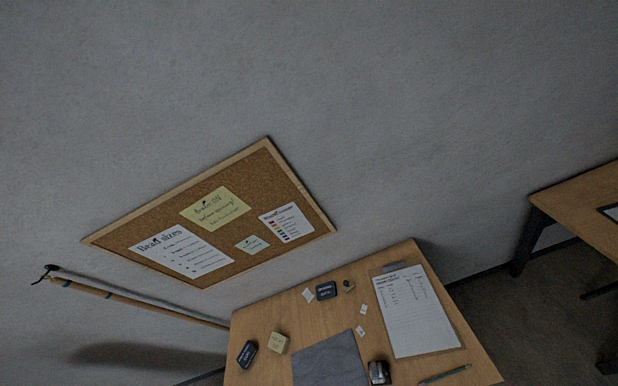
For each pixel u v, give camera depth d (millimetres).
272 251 807
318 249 877
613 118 696
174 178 547
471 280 1447
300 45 412
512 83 548
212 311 1060
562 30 484
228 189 586
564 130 691
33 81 375
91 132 444
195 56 394
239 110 469
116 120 438
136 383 1583
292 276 981
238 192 598
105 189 532
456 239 1038
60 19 333
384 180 689
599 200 768
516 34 472
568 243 1333
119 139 463
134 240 644
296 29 395
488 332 1257
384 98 511
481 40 466
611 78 593
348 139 566
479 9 428
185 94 430
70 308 828
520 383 1088
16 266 641
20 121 409
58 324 885
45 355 1040
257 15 372
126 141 468
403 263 881
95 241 619
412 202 789
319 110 501
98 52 366
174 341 1213
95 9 333
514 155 725
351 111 517
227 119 477
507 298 1318
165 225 628
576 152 775
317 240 807
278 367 835
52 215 552
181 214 611
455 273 1323
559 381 1042
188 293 913
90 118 427
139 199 569
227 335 1300
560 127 679
